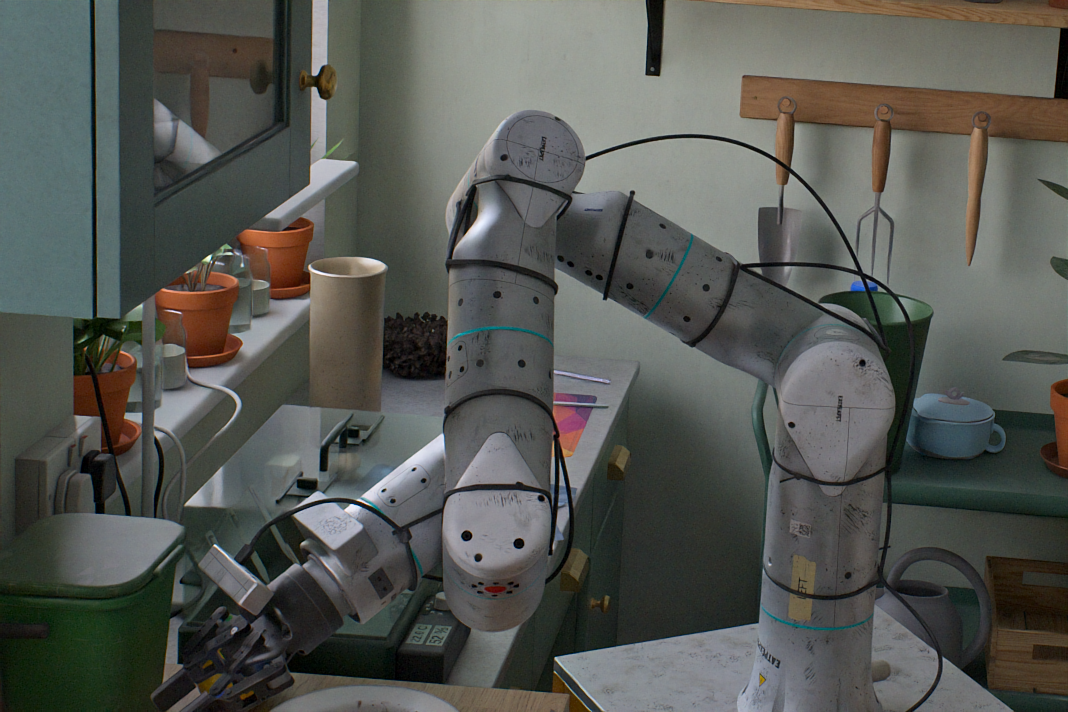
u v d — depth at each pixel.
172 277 1.674
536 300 2.028
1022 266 3.486
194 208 1.713
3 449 2.166
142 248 1.601
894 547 3.604
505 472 1.919
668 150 3.473
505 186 2.067
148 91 1.588
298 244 3.173
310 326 2.959
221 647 1.974
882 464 2.191
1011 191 3.459
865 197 3.474
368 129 3.491
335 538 1.964
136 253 1.589
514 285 2.020
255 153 1.866
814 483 2.164
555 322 3.547
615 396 3.307
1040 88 3.420
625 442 3.501
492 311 2.003
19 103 1.533
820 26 3.416
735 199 3.486
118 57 1.524
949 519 3.588
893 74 3.427
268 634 1.970
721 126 3.460
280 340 3.023
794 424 2.142
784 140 3.395
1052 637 3.235
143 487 2.460
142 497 2.464
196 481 2.792
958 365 3.528
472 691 2.164
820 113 3.429
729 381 3.555
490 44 3.450
